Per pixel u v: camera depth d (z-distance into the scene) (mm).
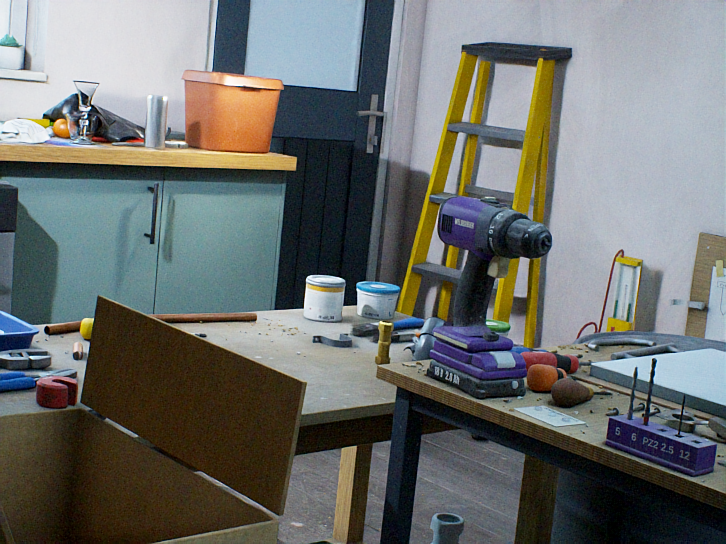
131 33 3948
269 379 772
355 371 1941
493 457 4039
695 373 1704
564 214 4292
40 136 3197
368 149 4724
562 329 4312
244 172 3627
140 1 3948
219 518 800
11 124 3182
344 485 2491
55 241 3261
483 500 3611
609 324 3984
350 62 4612
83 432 939
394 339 2179
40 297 3262
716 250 3823
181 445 839
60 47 3795
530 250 1478
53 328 1966
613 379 1671
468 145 4518
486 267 1557
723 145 3817
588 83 4200
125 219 3390
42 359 1753
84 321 1952
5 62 3707
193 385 834
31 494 930
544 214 4359
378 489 3609
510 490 3725
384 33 4682
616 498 2016
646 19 4017
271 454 765
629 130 4079
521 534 2139
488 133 4298
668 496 1331
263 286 3751
